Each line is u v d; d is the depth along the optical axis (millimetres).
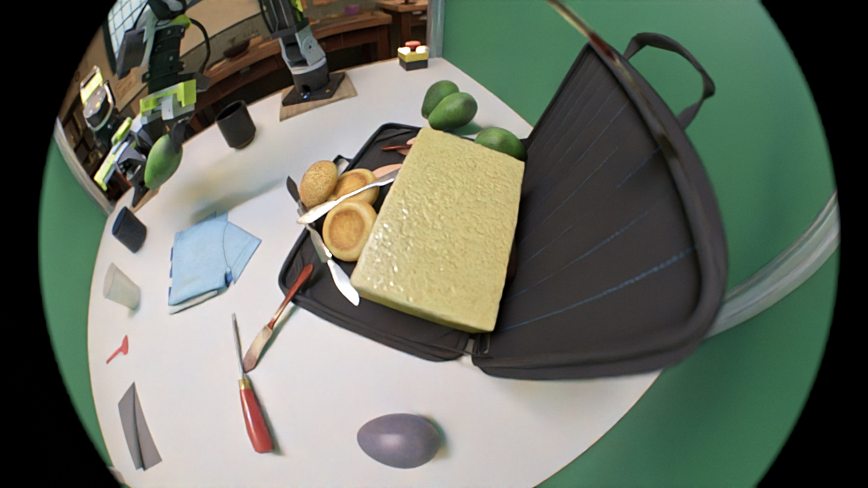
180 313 243
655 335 65
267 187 373
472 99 394
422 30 1858
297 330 261
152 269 270
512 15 359
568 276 159
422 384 242
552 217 219
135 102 619
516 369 169
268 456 173
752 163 108
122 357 156
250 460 162
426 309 195
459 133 454
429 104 438
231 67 906
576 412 222
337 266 292
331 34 1119
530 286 213
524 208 307
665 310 72
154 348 199
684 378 172
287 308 274
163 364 192
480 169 254
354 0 1339
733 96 99
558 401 231
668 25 129
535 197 281
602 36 234
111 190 791
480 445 208
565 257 173
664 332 61
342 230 284
